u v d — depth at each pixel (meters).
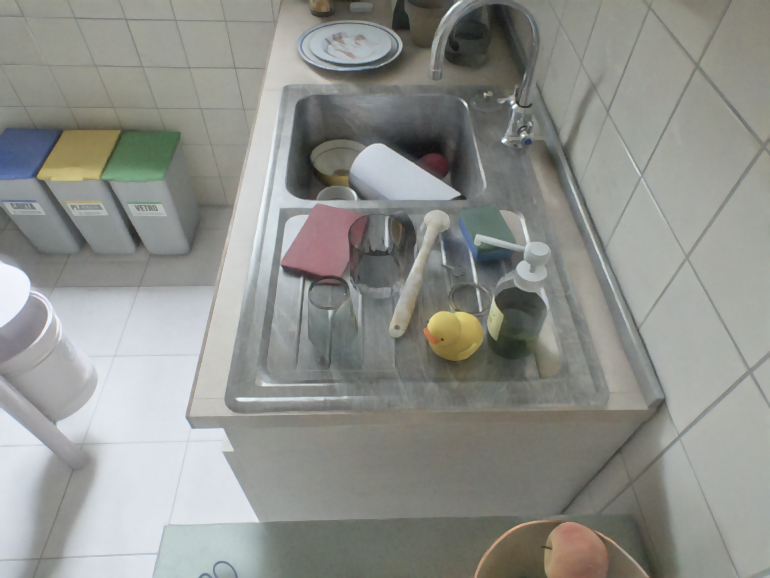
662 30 0.664
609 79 0.805
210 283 1.962
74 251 2.029
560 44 1.005
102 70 1.773
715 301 0.566
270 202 0.910
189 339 1.800
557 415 0.681
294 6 1.423
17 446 1.551
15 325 1.382
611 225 0.800
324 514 0.968
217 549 0.696
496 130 1.065
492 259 0.834
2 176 1.724
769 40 0.492
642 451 0.718
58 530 1.406
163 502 1.455
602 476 0.840
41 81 1.799
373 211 0.906
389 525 0.719
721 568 0.565
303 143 1.169
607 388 0.689
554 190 0.951
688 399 0.615
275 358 0.715
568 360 0.716
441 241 0.864
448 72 1.216
